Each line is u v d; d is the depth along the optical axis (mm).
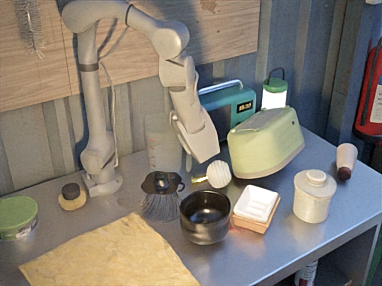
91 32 1013
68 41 1095
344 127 1793
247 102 1369
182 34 941
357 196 1174
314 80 1757
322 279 1410
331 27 1684
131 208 1126
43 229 1057
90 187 1154
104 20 1125
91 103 1077
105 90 1253
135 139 1382
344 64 1687
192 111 1034
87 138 1284
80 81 1157
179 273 935
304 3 1540
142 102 1340
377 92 1757
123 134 1320
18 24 984
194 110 1036
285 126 1205
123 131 1316
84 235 1033
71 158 1254
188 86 981
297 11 1550
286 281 1403
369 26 1614
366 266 1341
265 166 1158
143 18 945
